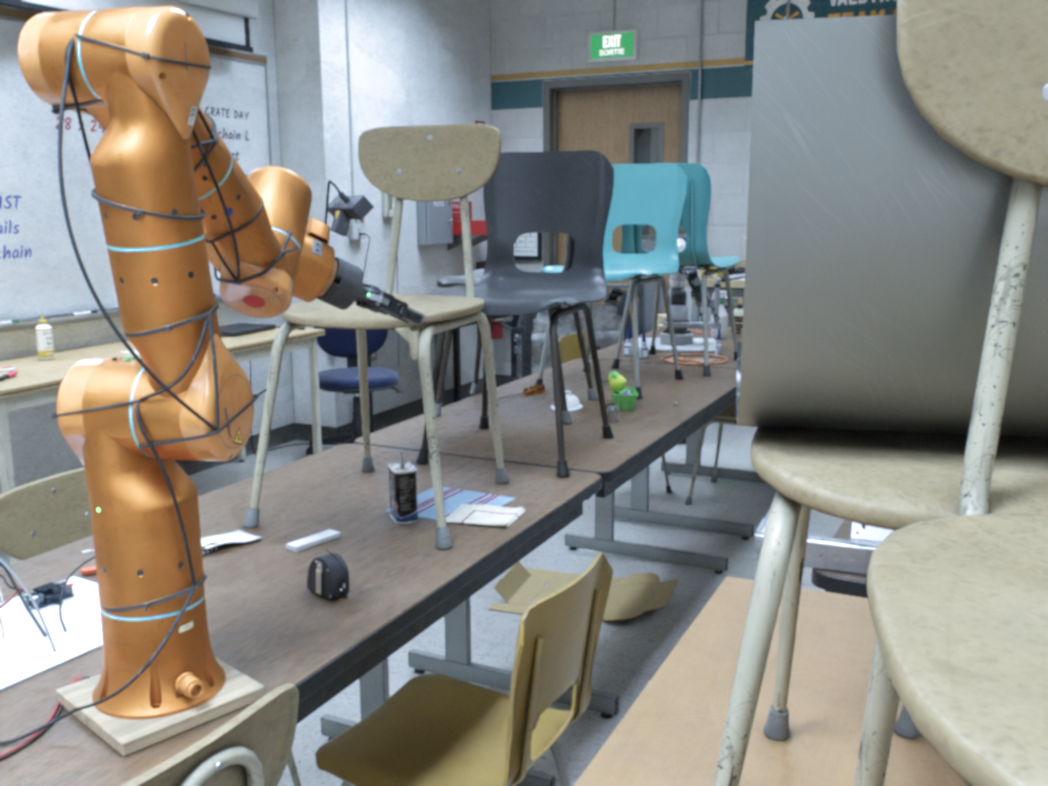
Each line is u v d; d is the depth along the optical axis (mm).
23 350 4130
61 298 4260
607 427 2625
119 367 1148
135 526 1150
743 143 6263
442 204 6327
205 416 1104
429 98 6255
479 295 2354
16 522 2012
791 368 766
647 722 1200
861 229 711
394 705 1914
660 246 3451
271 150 5378
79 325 4372
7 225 4003
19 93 4003
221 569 1709
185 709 1196
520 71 6843
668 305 3427
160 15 991
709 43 6247
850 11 5851
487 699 1934
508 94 6913
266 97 5315
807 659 1362
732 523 4050
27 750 1145
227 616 1514
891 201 701
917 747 1142
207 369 1113
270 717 1181
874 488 712
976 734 372
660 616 3294
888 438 851
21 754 1137
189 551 1179
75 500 2152
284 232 1374
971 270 704
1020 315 709
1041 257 692
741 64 6185
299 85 5344
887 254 713
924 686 409
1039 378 731
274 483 2232
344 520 1969
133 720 1176
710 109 6317
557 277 2591
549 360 5462
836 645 1404
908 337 733
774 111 703
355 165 5581
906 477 725
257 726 1156
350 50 5454
